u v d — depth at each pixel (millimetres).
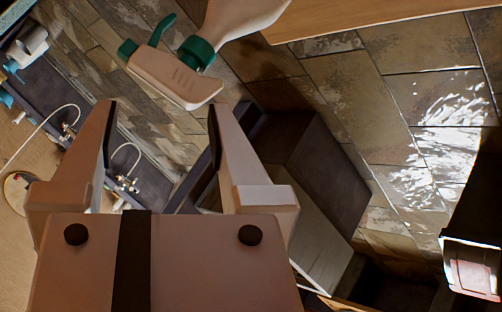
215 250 96
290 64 1854
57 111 3751
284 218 121
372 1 426
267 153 2054
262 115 2335
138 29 2311
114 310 70
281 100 2135
